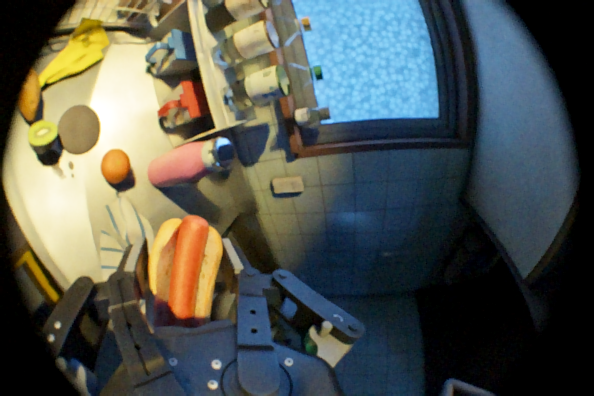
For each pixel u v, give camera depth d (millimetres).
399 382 306
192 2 147
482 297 404
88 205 146
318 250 641
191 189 402
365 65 339
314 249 643
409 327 515
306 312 69
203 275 94
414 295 648
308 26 194
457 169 337
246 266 95
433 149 340
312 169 469
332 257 645
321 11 274
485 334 218
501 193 191
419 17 197
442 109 318
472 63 173
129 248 66
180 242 80
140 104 236
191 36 237
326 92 410
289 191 506
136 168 249
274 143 455
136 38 163
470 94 220
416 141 345
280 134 437
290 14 288
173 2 155
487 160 234
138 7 96
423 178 389
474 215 291
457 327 376
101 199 173
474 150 283
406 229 490
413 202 435
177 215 352
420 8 176
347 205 502
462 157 315
